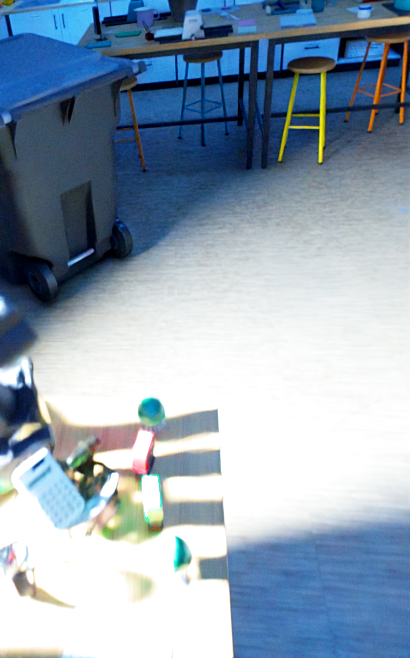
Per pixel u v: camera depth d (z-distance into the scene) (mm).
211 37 3235
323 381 2158
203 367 2309
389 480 1785
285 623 1493
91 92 2408
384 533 1650
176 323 2561
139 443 889
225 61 5167
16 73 2373
